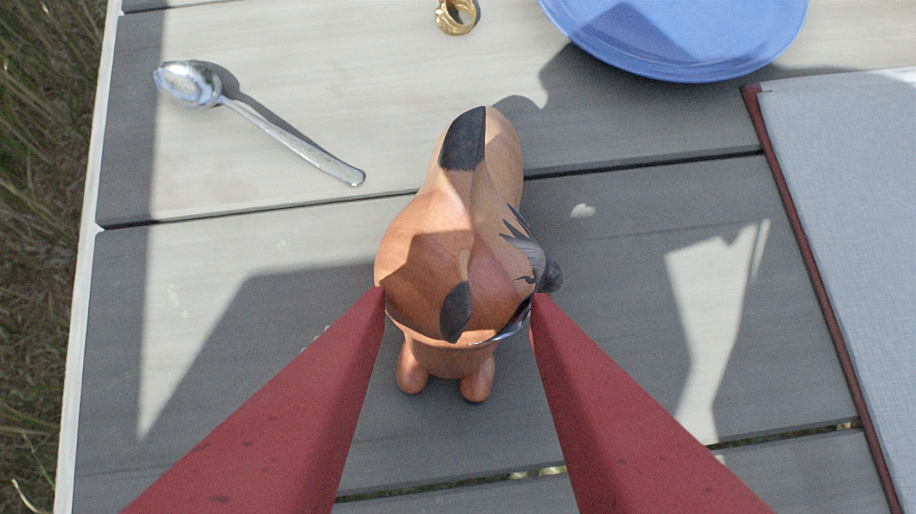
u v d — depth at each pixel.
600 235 0.298
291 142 0.309
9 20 1.214
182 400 0.268
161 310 0.283
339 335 0.123
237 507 0.068
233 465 0.076
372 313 0.140
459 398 0.269
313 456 0.081
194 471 0.074
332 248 0.295
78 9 1.272
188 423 0.264
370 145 0.316
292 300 0.285
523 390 0.270
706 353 0.276
